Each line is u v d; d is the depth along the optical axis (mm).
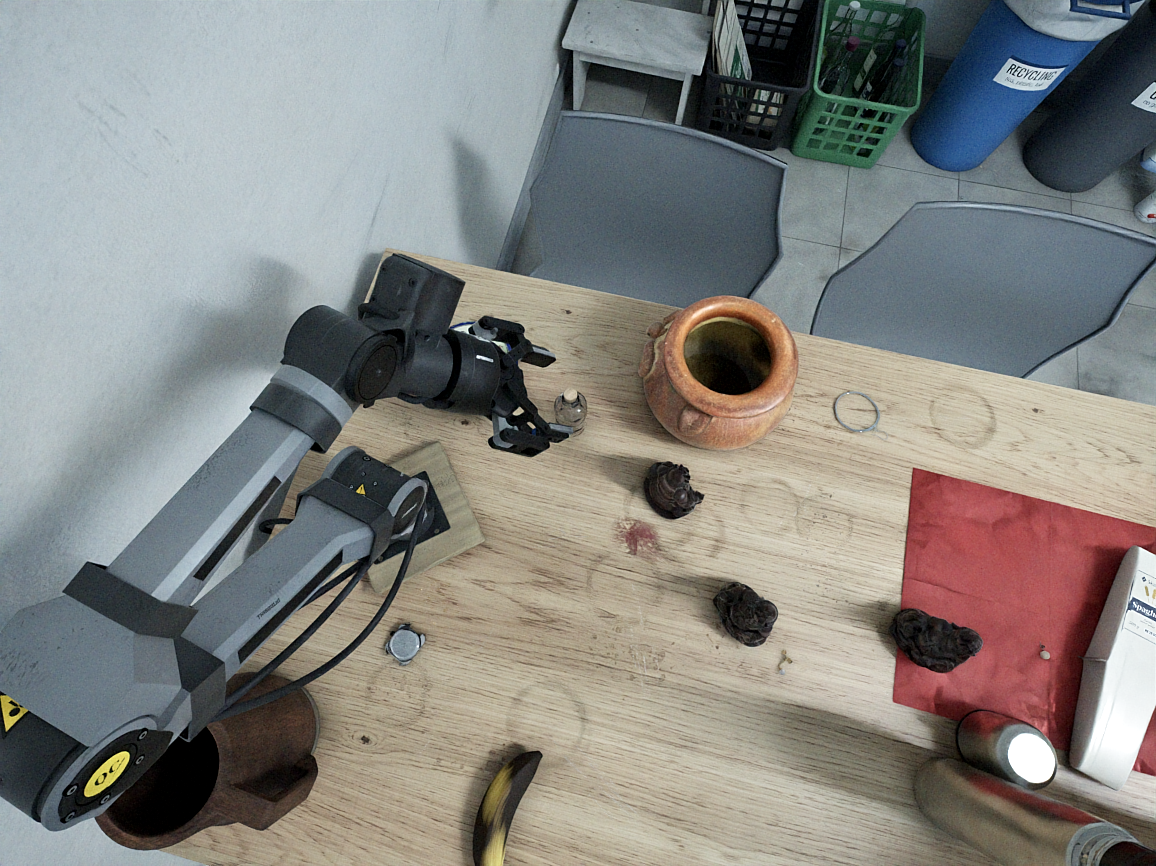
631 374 753
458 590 666
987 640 648
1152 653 614
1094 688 612
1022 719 623
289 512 696
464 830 592
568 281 1096
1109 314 853
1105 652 619
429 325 461
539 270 1086
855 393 742
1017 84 1471
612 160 876
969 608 659
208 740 591
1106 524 689
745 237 914
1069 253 800
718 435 641
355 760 612
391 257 435
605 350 764
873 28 1772
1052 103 1841
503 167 1424
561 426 599
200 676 373
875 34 1786
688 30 1617
